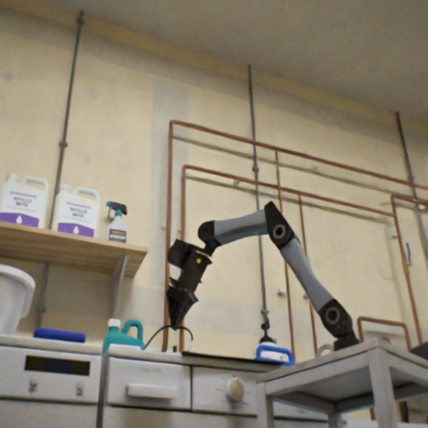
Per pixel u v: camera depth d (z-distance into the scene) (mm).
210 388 1325
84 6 2745
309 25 2875
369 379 1216
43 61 2560
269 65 3104
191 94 2843
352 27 2892
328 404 1363
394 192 3137
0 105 2365
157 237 2384
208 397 1313
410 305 2799
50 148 2369
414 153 3372
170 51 2922
